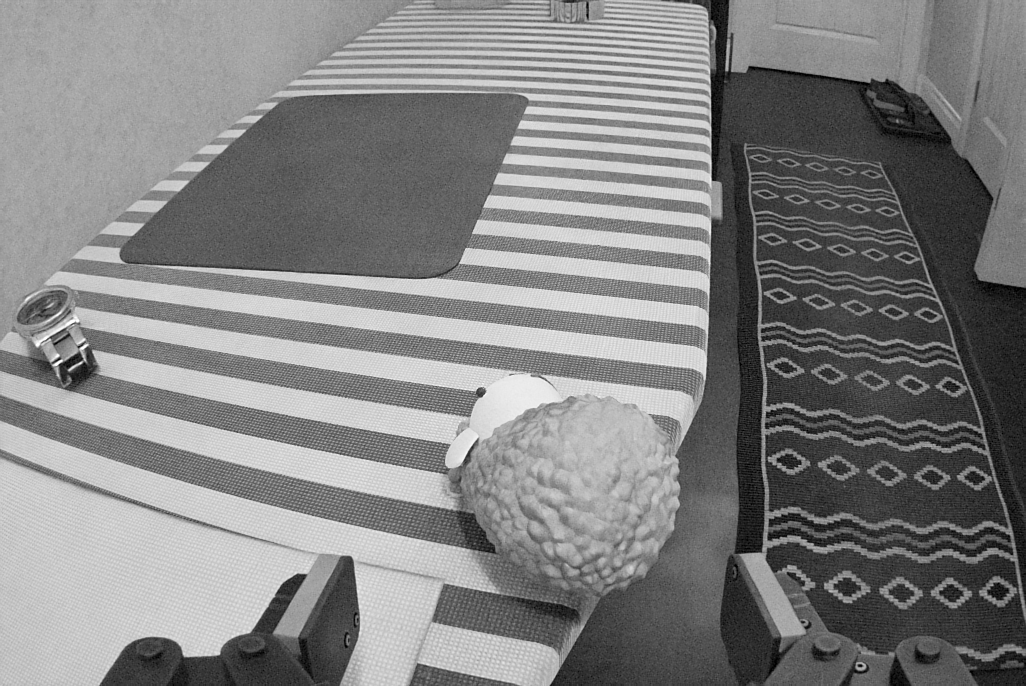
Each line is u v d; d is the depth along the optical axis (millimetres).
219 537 235
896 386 1587
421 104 565
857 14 3230
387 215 417
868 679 106
